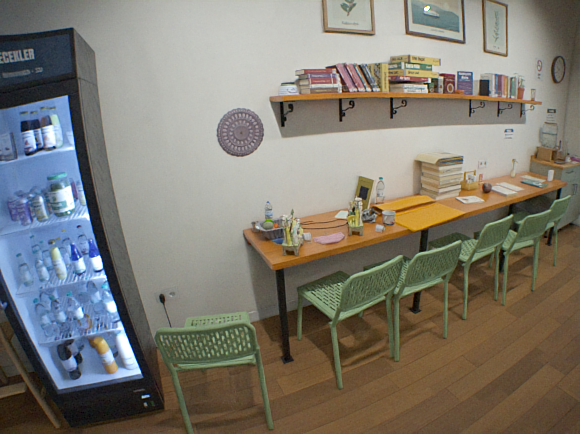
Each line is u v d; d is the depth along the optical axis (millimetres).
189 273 2187
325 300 1963
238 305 2416
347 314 1814
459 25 2405
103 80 1609
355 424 1596
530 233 2225
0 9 1269
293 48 1981
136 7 1539
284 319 1972
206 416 1685
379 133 2432
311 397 1801
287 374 1984
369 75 2026
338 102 2223
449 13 2329
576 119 3407
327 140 2282
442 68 2482
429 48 2372
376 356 2073
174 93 1799
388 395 1759
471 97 2417
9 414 1553
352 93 2001
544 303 2318
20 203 1190
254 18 1824
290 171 2247
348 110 2272
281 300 1918
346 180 2446
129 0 1508
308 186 2337
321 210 2441
